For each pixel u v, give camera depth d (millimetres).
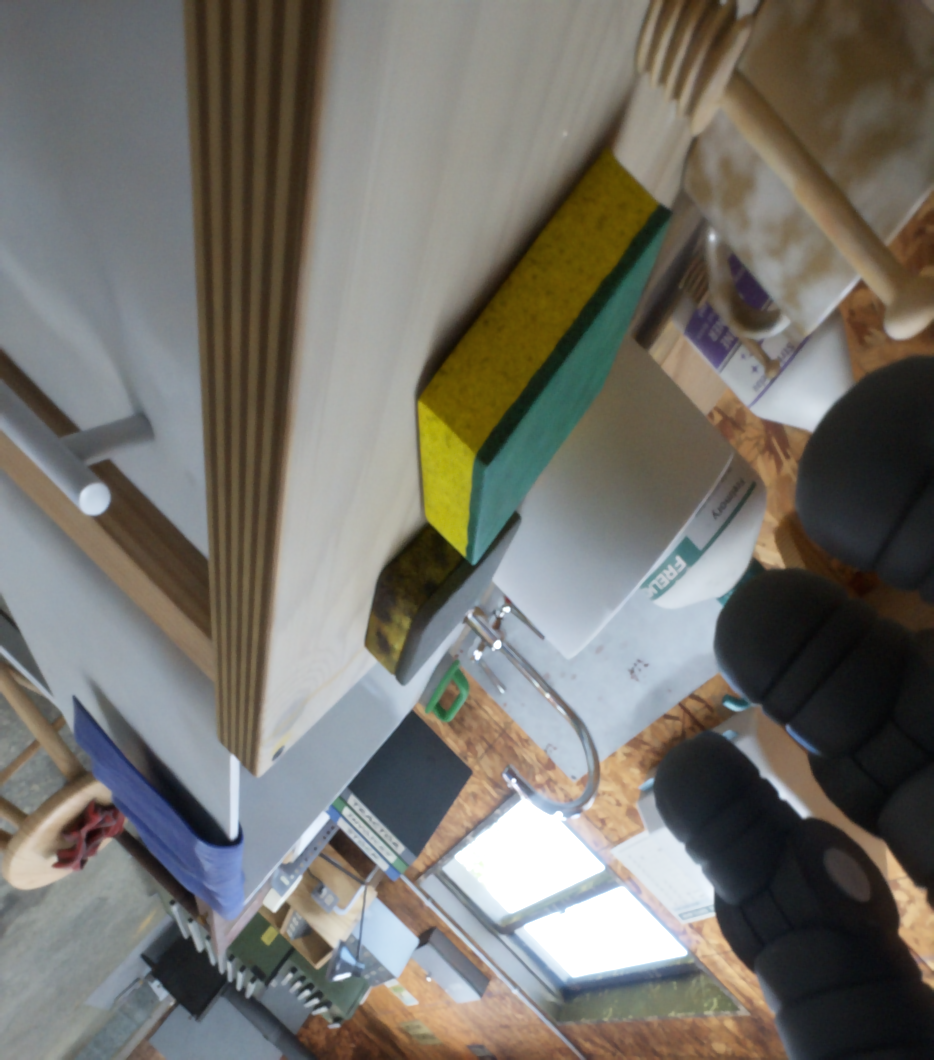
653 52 132
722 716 898
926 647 65
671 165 214
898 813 65
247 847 785
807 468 56
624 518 262
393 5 72
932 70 177
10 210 169
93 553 258
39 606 414
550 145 127
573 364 157
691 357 621
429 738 1160
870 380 51
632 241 151
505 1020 2498
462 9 82
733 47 123
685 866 986
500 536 249
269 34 71
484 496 162
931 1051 63
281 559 143
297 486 126
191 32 77
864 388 52
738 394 466
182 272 145
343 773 912
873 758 68
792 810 85
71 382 207
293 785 858
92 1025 3827
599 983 2011
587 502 264
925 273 500
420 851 1035
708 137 209
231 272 97
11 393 171
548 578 294
